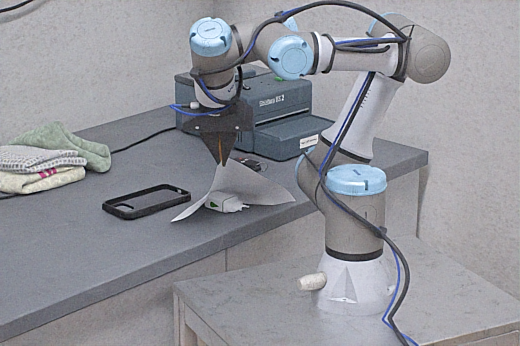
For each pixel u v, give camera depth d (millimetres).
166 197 2219
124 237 2055
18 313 1787
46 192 2254
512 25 2304
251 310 1886
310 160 1953
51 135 2313
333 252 1870
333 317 1864
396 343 1785
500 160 2397
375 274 1868
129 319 1979
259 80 2523
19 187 2216
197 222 2119
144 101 2730
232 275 2006
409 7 2452
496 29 2329
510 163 2383
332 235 1862
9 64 2434
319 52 1774
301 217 2222
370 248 1856
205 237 2056
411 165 2447
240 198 2223
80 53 2562
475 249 2491
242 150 2479
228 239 2083
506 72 2338
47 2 2468
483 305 1904
